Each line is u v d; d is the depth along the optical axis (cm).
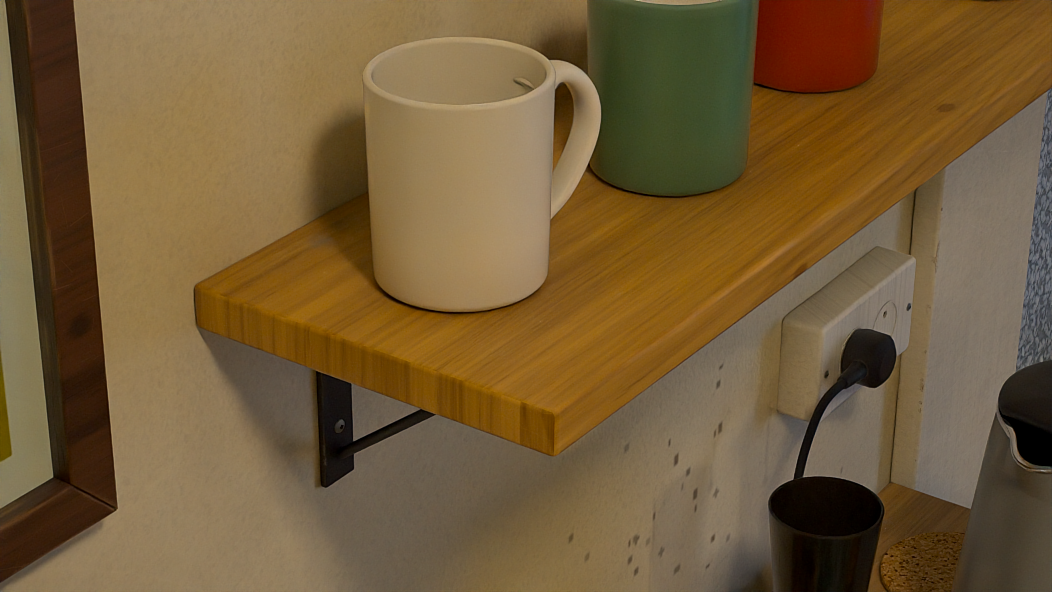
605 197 109.4
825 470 164.5
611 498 139.0
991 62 124.8
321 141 106.3
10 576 94.1
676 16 104.8
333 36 105.0
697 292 100.9
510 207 97.0
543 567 134.4
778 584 137.3
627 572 143.3
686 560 149.8
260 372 107.2
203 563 107.5
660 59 105.8
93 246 92.9
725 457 150.5
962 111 118.8
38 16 87.0
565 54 121.5
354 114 107.9
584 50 123.0
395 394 96.6
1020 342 190.2
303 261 103.3
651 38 105.5
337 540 116.1
